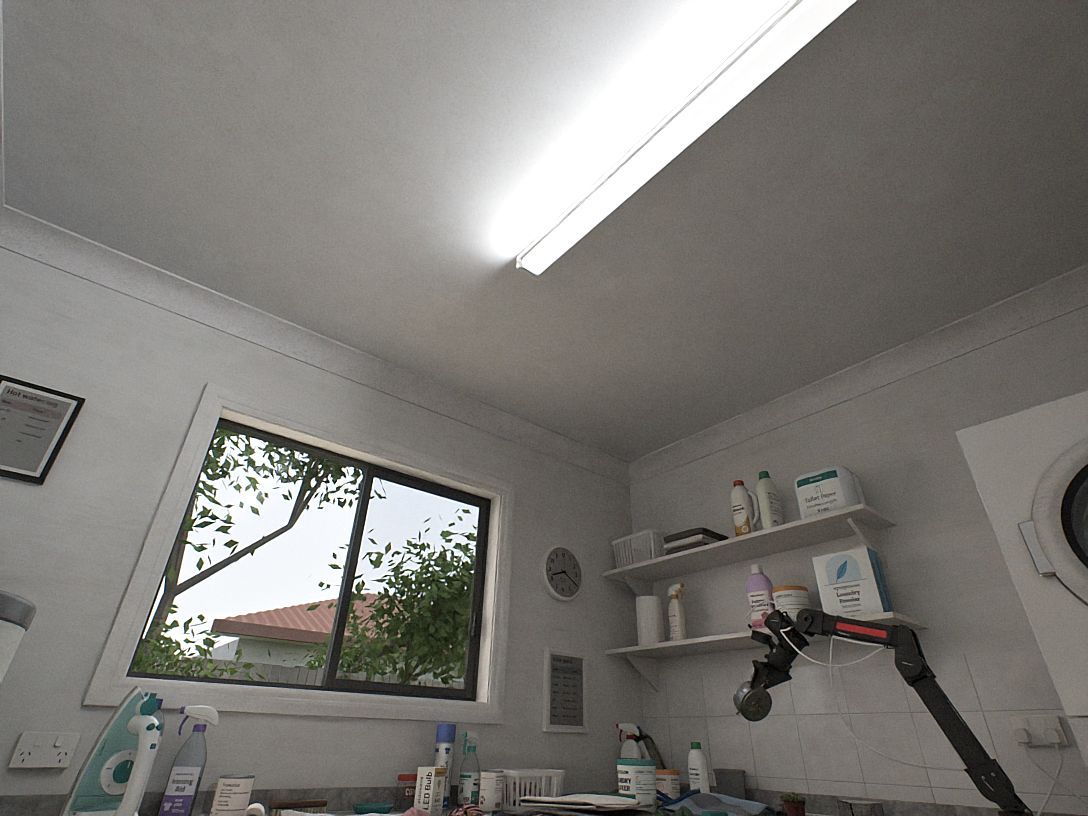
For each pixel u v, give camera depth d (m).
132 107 1.412
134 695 1.267
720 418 2.681
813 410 2.445
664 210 1.648
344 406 2.238
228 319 2.049
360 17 1.225
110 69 1.333
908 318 2.035
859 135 1.435
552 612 2.500
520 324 2.111
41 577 1.486
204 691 1.601
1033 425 1.385
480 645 2.295
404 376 2.402
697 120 1.350
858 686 1.964
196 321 1.994
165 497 1.717
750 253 1.784
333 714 1.782
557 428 2.800
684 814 1.660
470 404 2.584
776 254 1.786
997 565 1.781
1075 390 1.777
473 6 1.202
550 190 1.597
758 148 1.472
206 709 1.521
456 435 2.537
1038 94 1.336
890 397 2.218
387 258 1.836
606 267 1.850
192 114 1.425
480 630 2.325
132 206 1.678
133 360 1.822
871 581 1.883
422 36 1.255
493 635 2.259
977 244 1.733
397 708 1.912
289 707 1.713
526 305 2.019
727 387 2.449
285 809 1.535
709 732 2.326
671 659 2.588
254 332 2.098
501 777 1.818
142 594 1.594
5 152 1.530
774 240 1.737
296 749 1.699
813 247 1.757
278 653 9.734
